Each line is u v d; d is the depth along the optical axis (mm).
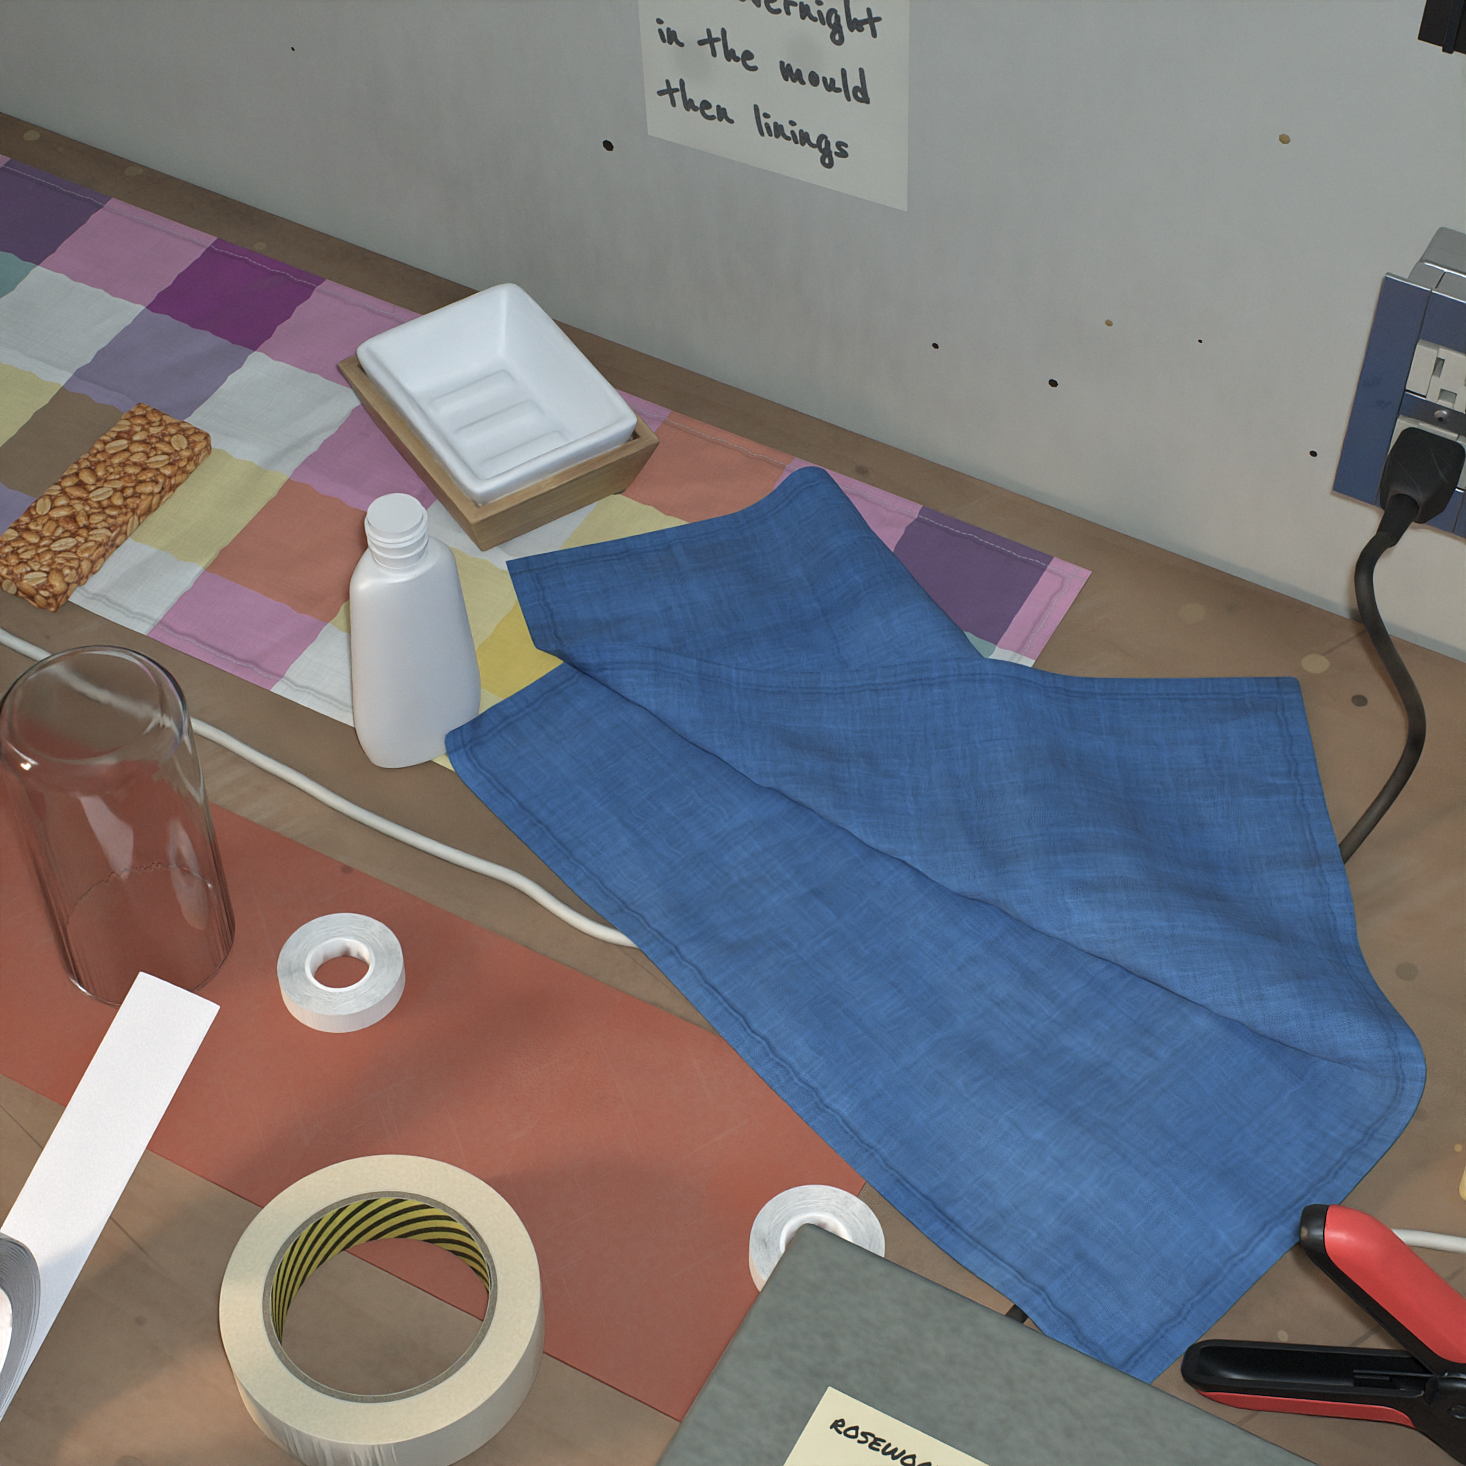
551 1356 966
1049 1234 991
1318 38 1018
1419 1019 1062
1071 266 1155
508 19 1218
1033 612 1199
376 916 1089
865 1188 1012
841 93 1151
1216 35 1039
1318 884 1095
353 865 1108
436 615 1079
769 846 1111
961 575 1213
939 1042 1047
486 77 1250
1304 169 1062
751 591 1202
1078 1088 1033
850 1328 847
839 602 1190
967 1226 998
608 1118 1029
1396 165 1039
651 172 1240
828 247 1217
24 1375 951
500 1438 946
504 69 1241
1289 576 1217
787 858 1107
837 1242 867
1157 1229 990
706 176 1224
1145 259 1132
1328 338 1113
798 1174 1014
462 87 1262
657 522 1233
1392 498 1047
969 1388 834
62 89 1409
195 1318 975
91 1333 971
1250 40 1033
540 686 1167
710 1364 963
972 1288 985
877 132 1156
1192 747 1149
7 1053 1046
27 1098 1035
